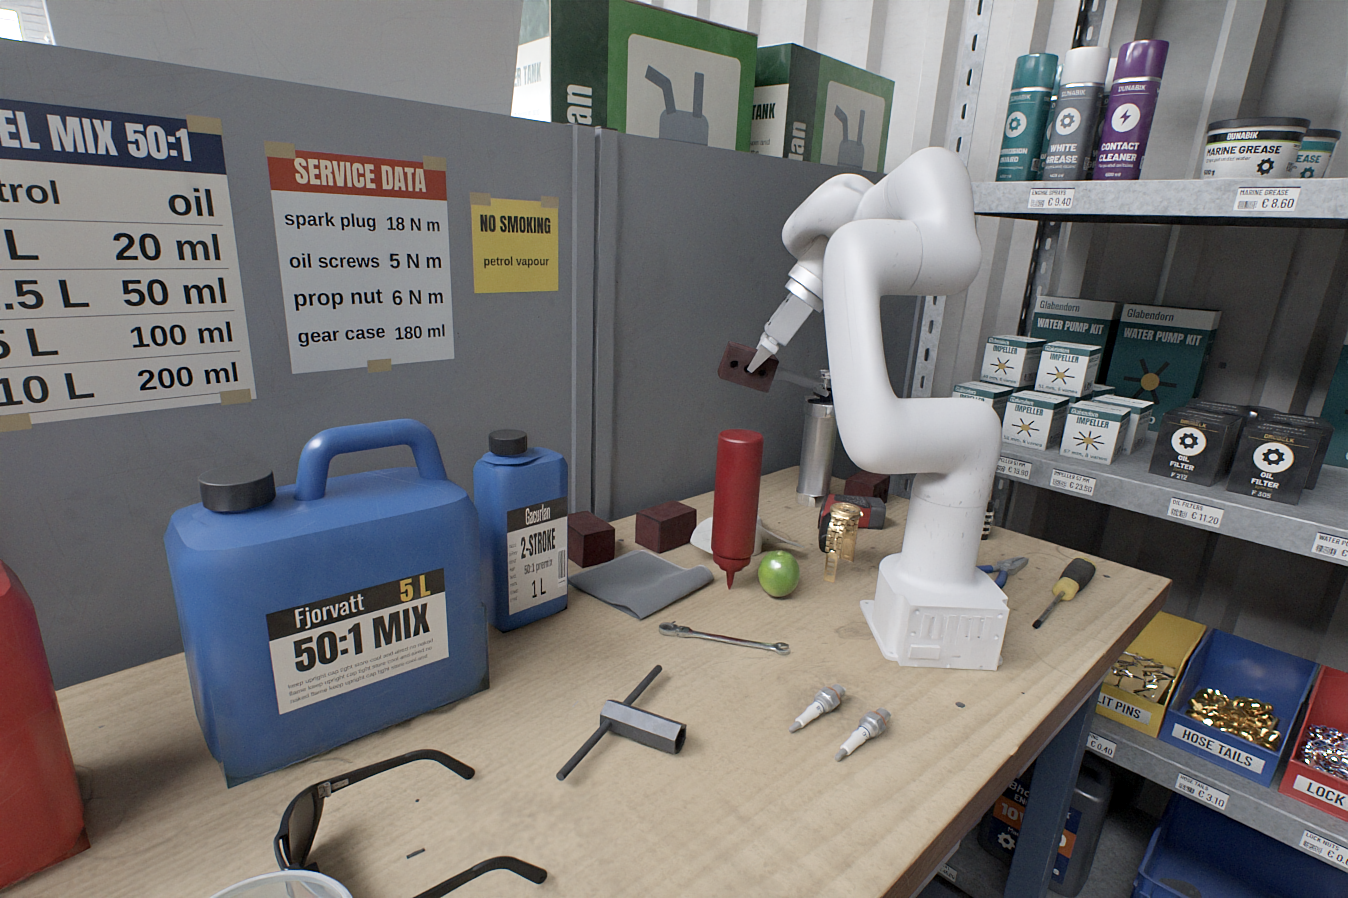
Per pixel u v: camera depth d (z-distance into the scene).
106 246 0.674
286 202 0.766
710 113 1.285
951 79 1.729
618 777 0.622
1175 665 1.407
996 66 1.658
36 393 0.666
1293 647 1.469
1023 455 1.258
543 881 0.518
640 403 1.192
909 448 0.740
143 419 0.728
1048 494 1.747
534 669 0.766
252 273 0.761
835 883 0.529
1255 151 1.011
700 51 1.238
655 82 1.200
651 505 1.273
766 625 0.872
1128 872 1.511
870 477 1.259
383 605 0.618
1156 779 1.202
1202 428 1.122
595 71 1.130
